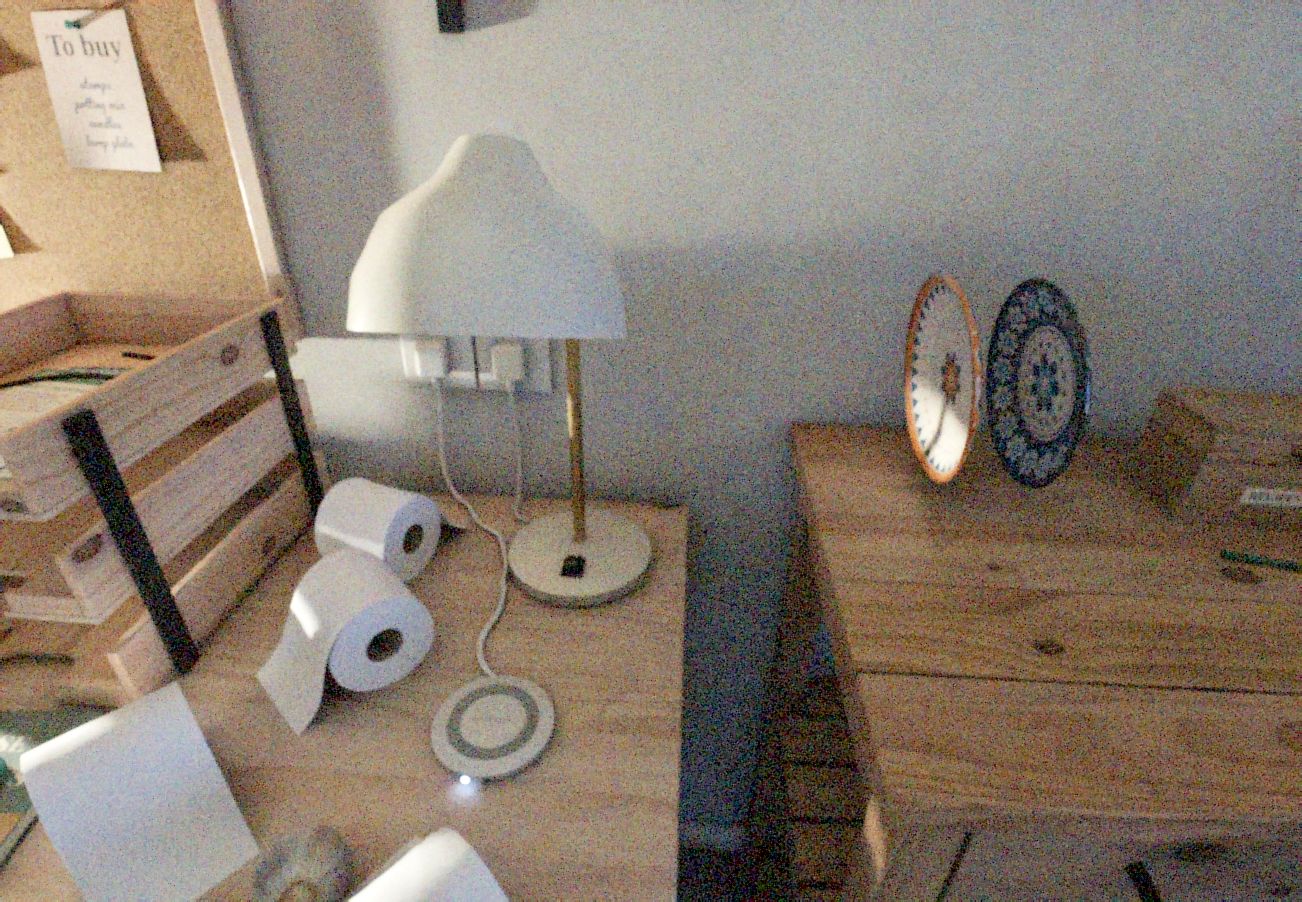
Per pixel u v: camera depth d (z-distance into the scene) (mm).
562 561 669
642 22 580
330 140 644
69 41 601
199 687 550
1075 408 528
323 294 723
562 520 733
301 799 466
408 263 282
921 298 612
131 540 497
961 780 359
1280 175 605
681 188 647
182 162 651
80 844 379
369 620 520
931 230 652
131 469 659
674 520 782
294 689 537
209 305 684
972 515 589
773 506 823
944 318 588
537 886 419
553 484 827
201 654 581
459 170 307
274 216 678
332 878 386
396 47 601
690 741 1052
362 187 664
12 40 602
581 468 651
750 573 877
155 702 429
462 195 292
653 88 606
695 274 688
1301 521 578
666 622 633
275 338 663
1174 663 437
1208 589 506
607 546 692
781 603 900
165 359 529
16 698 533
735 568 875
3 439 404
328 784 477
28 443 418
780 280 686
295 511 724
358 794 471
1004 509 599
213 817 425
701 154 631
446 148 642
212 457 589
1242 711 403
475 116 626
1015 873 403
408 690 554
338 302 726
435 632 614
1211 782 359
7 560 530
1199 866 390
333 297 724
